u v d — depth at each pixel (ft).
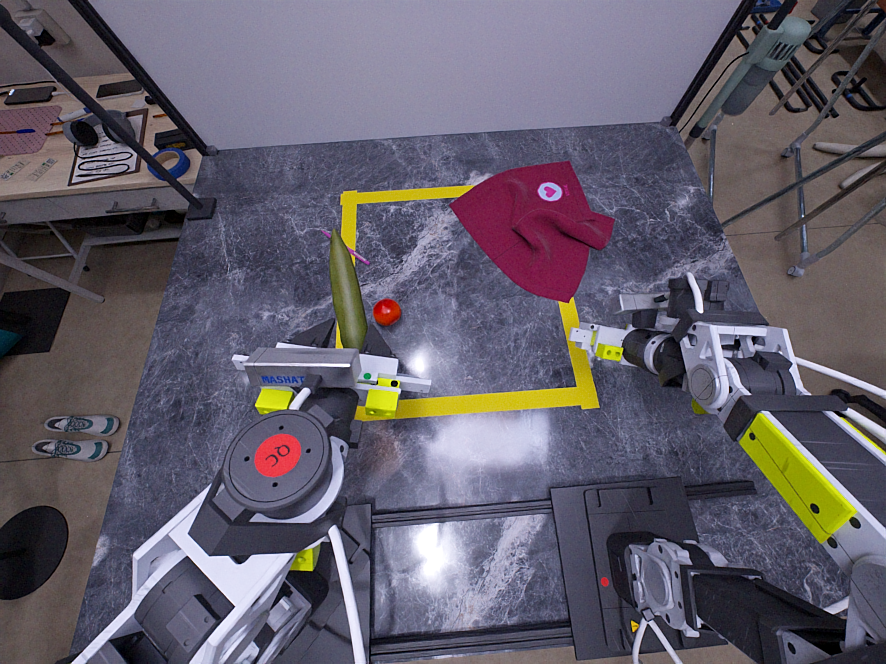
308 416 0.747
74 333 5.384
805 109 7.059
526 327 2.300
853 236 5.928
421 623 1.706
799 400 0.933
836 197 4.261
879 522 0.660
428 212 2.669
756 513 1.871
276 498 0.639
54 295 5.613
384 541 1.842
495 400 2.119
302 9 2.074
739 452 1.990
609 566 1.689
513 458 1.993
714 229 2.584
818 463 0.771
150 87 2.359
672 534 1.765
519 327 2.300
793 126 6.955
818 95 7.259
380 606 1.734
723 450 1.996
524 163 2.851
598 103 2.814
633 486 1.853
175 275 2.480
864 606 0.626
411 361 2.219
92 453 4.550
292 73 2.415
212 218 2.670
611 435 2.035
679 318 1.326
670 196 2.706
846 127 6.937
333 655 1.594
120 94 3.811
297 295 2.408
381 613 1.723
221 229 2.630
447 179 2.793
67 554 4.249
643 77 2.635
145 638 0.760
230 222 2.654
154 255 5.921
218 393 2.152
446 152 2.906
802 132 6.889
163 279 5.738
